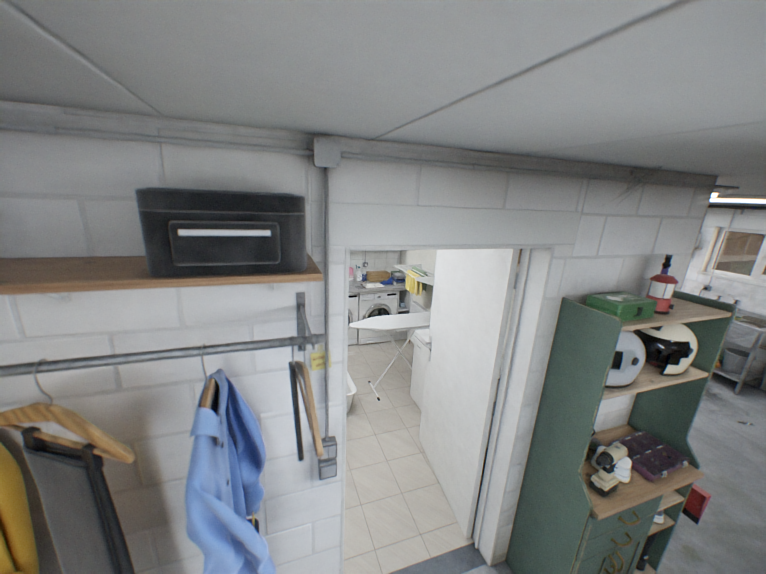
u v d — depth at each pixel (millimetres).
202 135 916
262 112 764
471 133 895
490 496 1991
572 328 1529
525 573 1914
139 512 1174
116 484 1118
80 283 672
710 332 1678
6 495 898
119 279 707
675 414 1844
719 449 3142
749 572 2084
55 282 666
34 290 650
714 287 4642
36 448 736
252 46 411
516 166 1284
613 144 959
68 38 413
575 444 1546
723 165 1297
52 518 782
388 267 5369
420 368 3390
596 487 1582
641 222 1614
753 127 690
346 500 2442
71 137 827
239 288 1068
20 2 333
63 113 810
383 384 3954
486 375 1901
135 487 1145
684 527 2358
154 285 718
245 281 780
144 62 482
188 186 939
